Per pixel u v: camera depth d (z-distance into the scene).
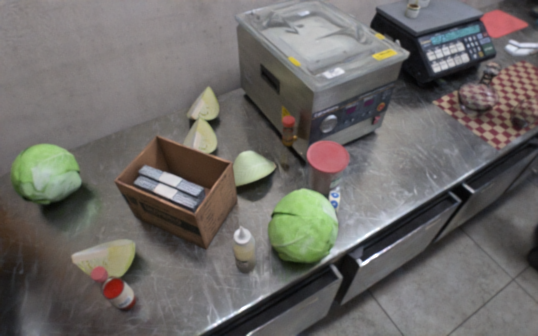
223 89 1.518
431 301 1.519
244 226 0.987
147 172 0.921
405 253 1.209
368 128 1.192
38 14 0.951
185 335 0.791
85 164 1.146
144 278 0.883
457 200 1.112
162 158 1.037
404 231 1.065
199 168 1.000
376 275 1.202
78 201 1.045
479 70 1.516
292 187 1.079
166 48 1.242
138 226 0.986
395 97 1.380
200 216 0.827
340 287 1.167
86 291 0.858
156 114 1.419
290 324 1.007
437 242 1.715
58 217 1.006
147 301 0.843
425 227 1.079
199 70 1.383
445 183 1.087
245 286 0.870
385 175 1.110
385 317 1.476
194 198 0.863
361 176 1.108
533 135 1.257
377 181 1.094
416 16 1.389
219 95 1.390
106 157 1.167
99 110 1.267
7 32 0.937
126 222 0.995
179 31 1.223
